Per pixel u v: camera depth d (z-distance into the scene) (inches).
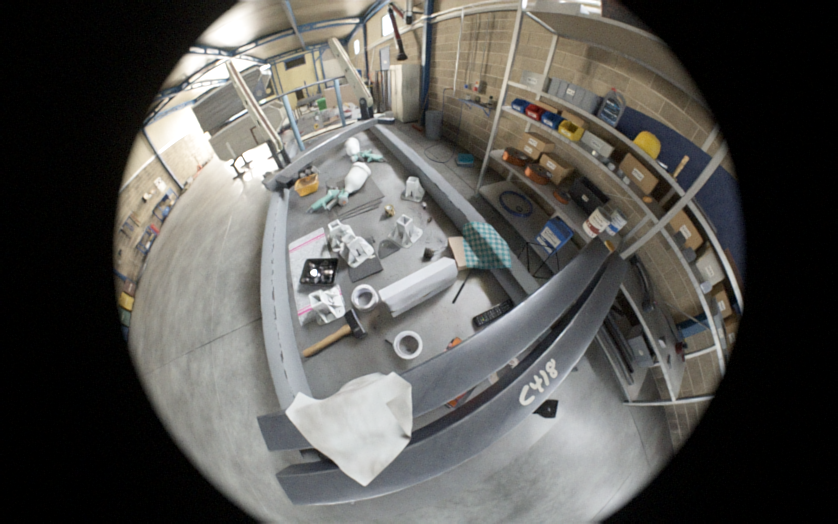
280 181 33.97
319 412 11.32
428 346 23.83
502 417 12.21
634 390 32.03
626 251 33.69
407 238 32.97
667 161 19.28
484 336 16.96
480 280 29.96
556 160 58.44
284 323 21.16
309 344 22.18
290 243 32.20
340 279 28.69
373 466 8.85
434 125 126.57
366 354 22.55
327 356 21.63
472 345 16.44
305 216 36.60
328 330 23.83
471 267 30.79
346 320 23.48
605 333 47.53
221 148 83.51
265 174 36.90
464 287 29.16
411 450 10.33
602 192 50.36
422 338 24.44
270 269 23.54
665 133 15.97
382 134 54.52
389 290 24.10
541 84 36.21
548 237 65.38
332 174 46.33
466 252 30.16
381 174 45.90
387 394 13.38
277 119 106.85
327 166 49.24
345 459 9.07
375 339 23.88
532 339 16.66
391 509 8.35
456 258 29.30
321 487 6.04
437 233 35.07
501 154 71.53
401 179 44.67
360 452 9.93
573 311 19.96
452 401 18.87
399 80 124.24
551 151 64.72
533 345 23.82
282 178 34.69
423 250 32.75
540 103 49.27
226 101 56.15
